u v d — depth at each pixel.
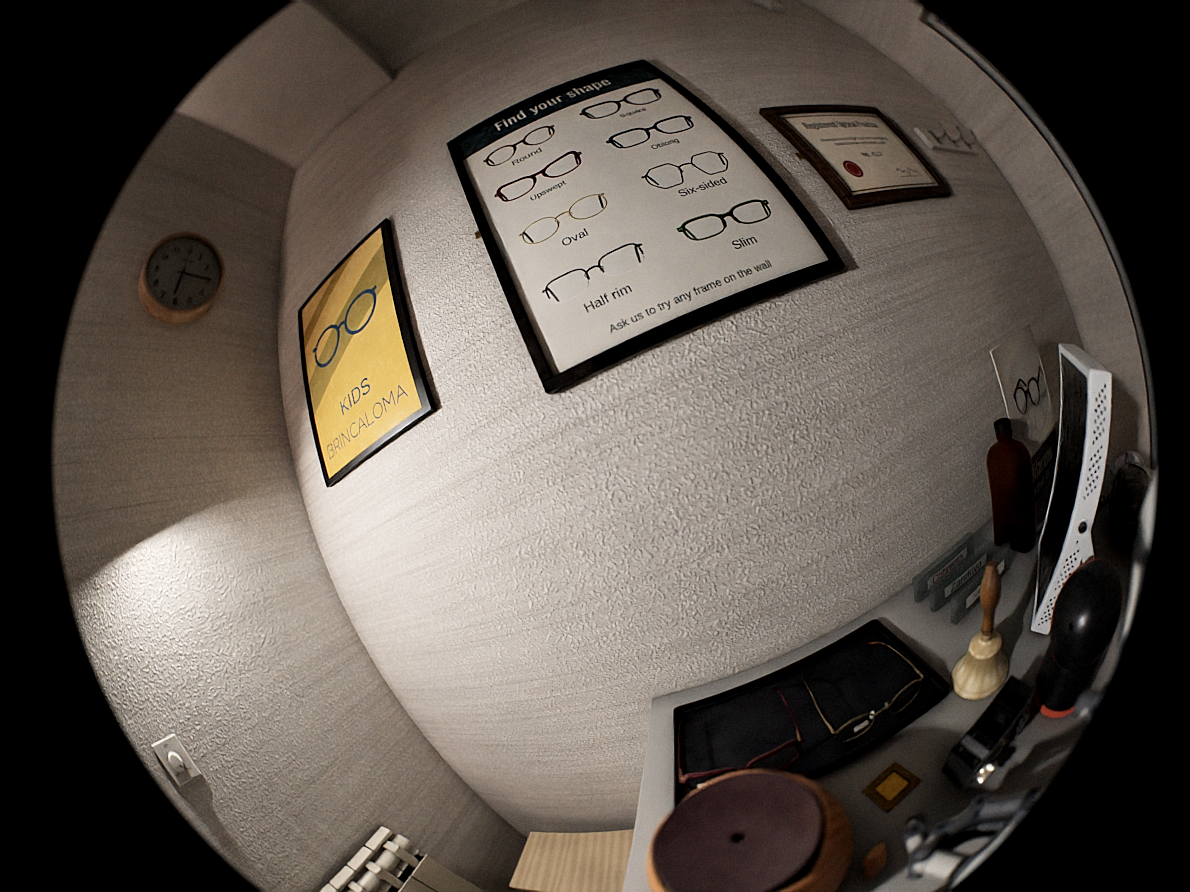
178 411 0.298
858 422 0.403
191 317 0.314
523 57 0.454
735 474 0.442
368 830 0.270
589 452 0.477
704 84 0.391
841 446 0.410
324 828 0.190
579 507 0.484
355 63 0.350
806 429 0.420
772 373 0.425
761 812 0.128
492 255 0.471
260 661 0.334
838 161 0.355
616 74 0.413
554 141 0.449
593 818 0.530
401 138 0.528
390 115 0.539
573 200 0.451
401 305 0.511
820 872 0.056
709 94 0.393
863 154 0.338
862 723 0.208
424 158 0.513
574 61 0.433
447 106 0.499
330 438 0.565
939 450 0.372
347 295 0.544
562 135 0.445
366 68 0.407
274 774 0.197
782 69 0.343
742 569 0.446
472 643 0.537
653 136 0.417
